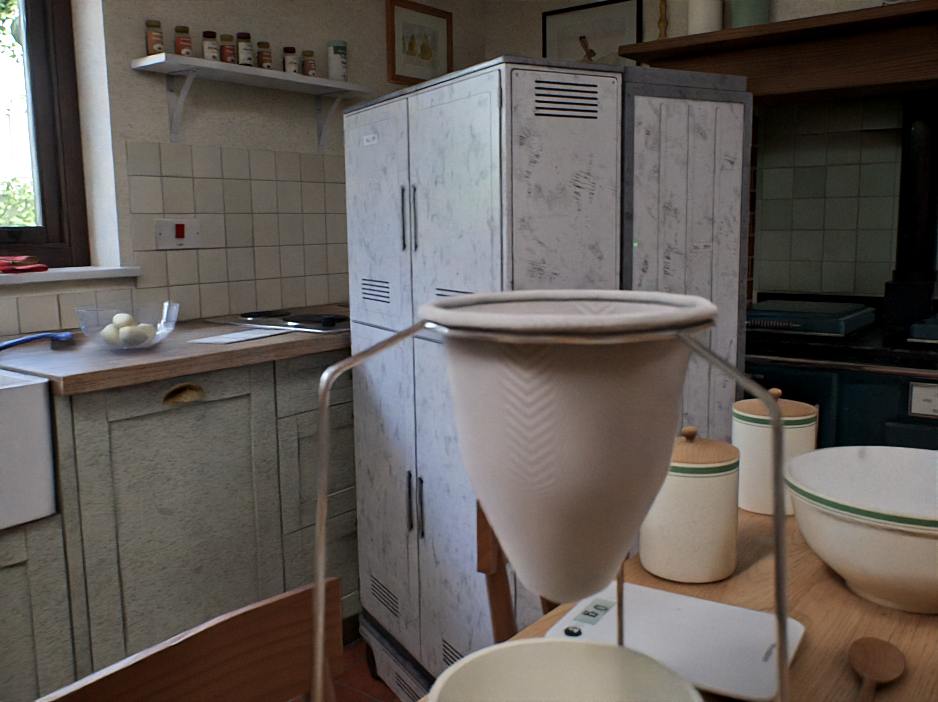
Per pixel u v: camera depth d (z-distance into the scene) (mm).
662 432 500
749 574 1031
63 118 2352
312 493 2199
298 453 2151
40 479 1615
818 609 936
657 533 1015
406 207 1819
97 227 2400
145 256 2403
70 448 1673
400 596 2015
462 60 3450
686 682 596
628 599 926
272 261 2757
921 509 1070
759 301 2956
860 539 890
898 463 1090
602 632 853
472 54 3497
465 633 1736
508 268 1499
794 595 971
